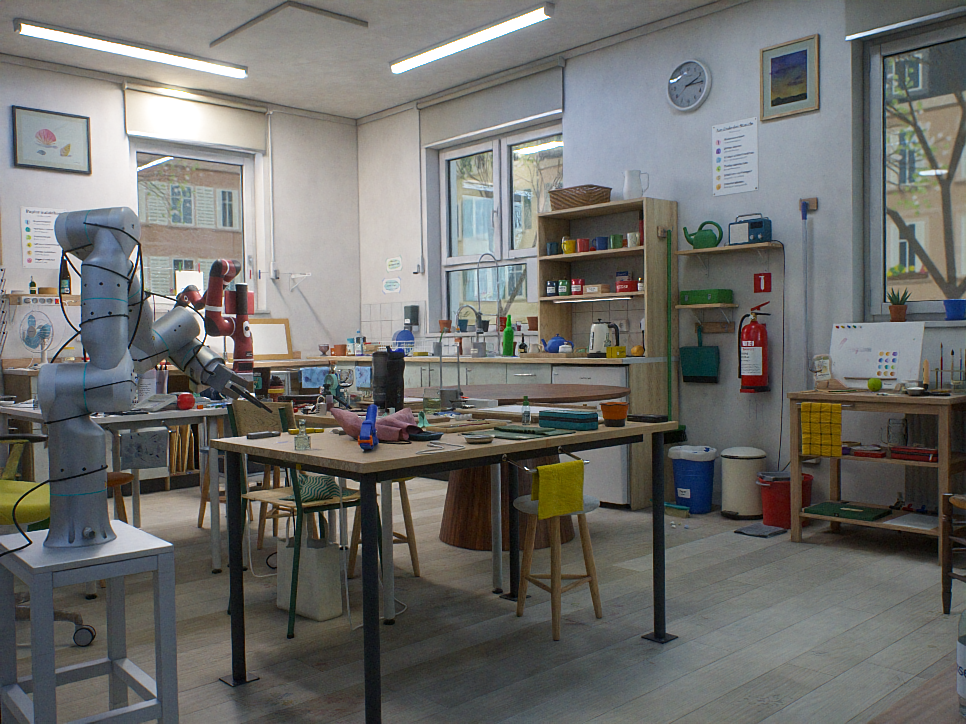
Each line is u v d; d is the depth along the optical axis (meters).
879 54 4.751
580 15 5.493
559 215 5.959
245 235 7.406
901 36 4.689
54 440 2.073
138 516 4.929
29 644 3.108
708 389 5.455
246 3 5.205
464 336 7.058
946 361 4.452
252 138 7.281
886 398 4.058
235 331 6.115
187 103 6.902
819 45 4.869
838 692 2.574
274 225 7.450
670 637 3.051
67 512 2.072
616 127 5.894
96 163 6.459
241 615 2.734
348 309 7.966
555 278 6.106
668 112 5.594
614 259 5.929
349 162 7.953
